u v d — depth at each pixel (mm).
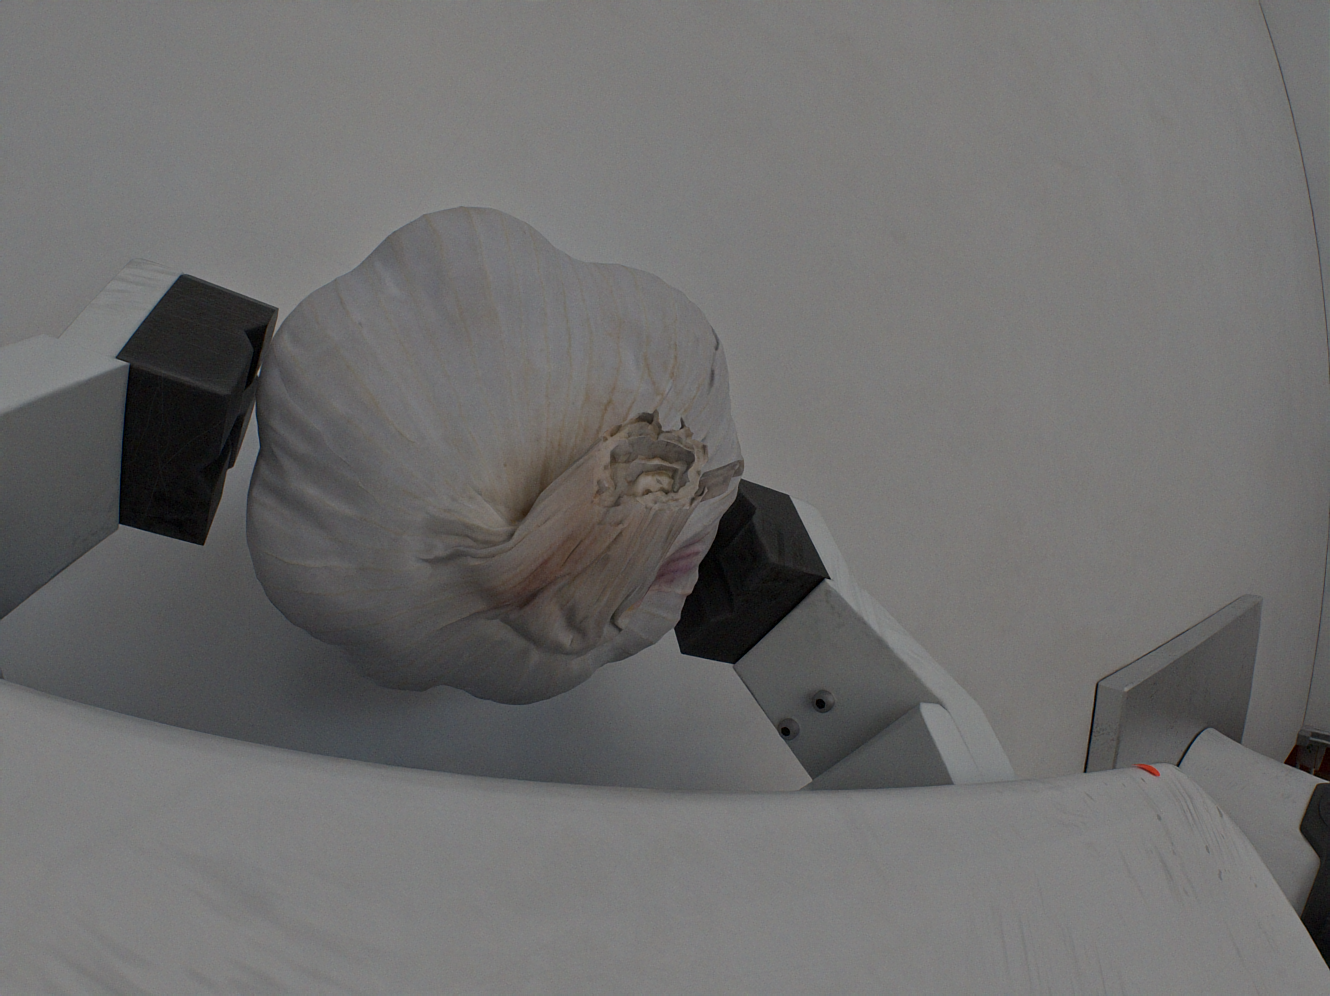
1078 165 261
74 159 92
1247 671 393
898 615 205
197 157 105
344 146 120
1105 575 279
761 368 174
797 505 84
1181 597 337
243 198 111
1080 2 274
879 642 71
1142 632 307
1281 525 482
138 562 105
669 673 165
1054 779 55
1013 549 236
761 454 175
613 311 55
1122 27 302
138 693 105
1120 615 291
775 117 174
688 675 167
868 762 65
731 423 68
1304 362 540
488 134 135
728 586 76
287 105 113
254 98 109
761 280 173
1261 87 518
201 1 100
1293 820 255
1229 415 377
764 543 72
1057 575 255
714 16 162
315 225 119
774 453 178
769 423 176
